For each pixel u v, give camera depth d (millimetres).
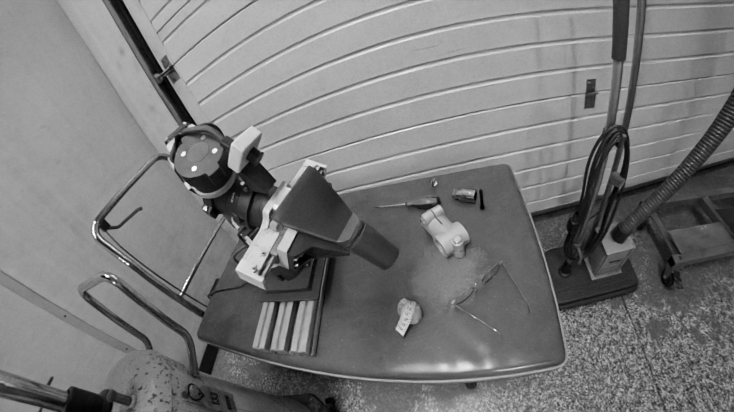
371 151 936
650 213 510
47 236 460
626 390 442
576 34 547
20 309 326
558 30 554
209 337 585
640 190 907
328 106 821
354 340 479
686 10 365
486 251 529
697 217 648
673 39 441
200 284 1162
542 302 395
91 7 496
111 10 463
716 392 277
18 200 377
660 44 470
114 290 681
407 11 595
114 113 779
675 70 506
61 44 490
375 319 502
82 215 608
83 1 470
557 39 574
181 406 290
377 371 417
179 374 352
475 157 917
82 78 604
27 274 371
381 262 285
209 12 574
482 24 593
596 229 698
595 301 685
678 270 525
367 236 277
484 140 864
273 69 729
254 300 644
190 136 226
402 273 568
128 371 290
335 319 531
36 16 375
